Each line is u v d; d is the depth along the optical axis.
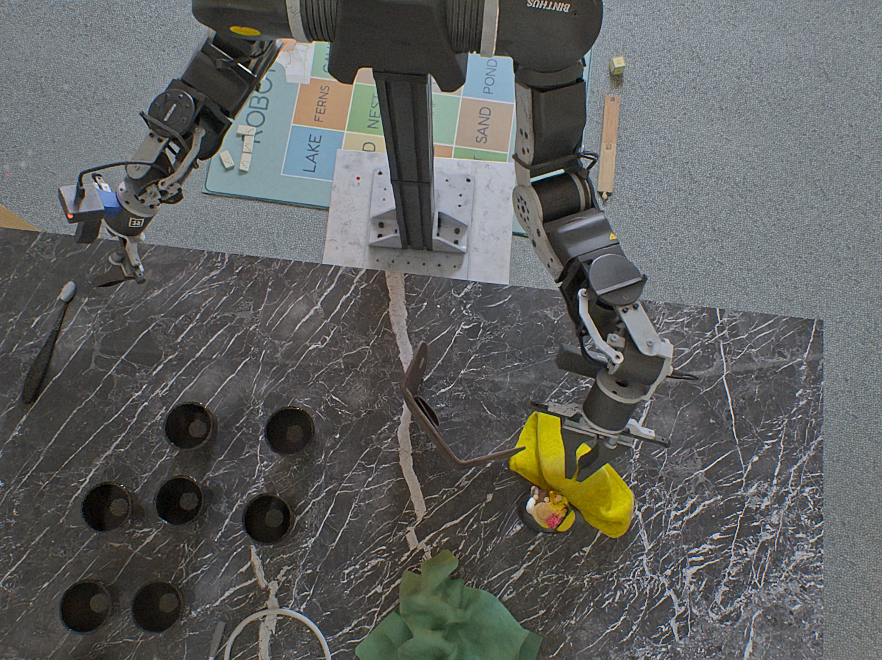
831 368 1.855
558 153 0.831
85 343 1.080
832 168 1.976
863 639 1.713
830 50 2.055
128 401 1.062
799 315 1.884
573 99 0.769
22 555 1.014
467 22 0.703
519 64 0.736
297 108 1.989
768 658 0.997
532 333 1.093
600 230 0.827
